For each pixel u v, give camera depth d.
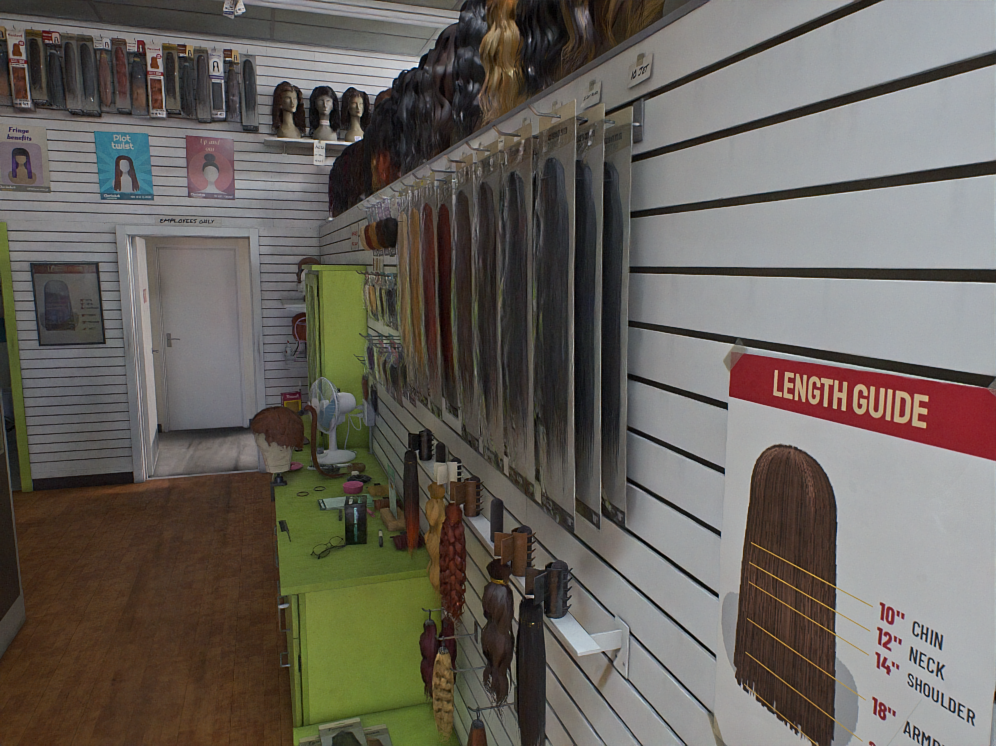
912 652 0.570
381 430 3.206
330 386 3.219
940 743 0.550
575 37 1.319
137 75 5.268
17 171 5.269
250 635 3.479
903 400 0.569
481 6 1.941
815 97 0.649
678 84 0.879
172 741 2.703
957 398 0.525
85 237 5.479
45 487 5.651
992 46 0.492
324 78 5.861
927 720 0.560
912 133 0.555
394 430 2.877
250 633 3.497
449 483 1.642
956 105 0.519
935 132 0.536
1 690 3.012
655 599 0.958
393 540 2.327
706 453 0.833
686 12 0.833
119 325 5.649
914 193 0.555
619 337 0.932
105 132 5.413
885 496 0.590
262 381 6.058
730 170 0.770
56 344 5.516
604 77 1.037
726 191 0.778
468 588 1.880
